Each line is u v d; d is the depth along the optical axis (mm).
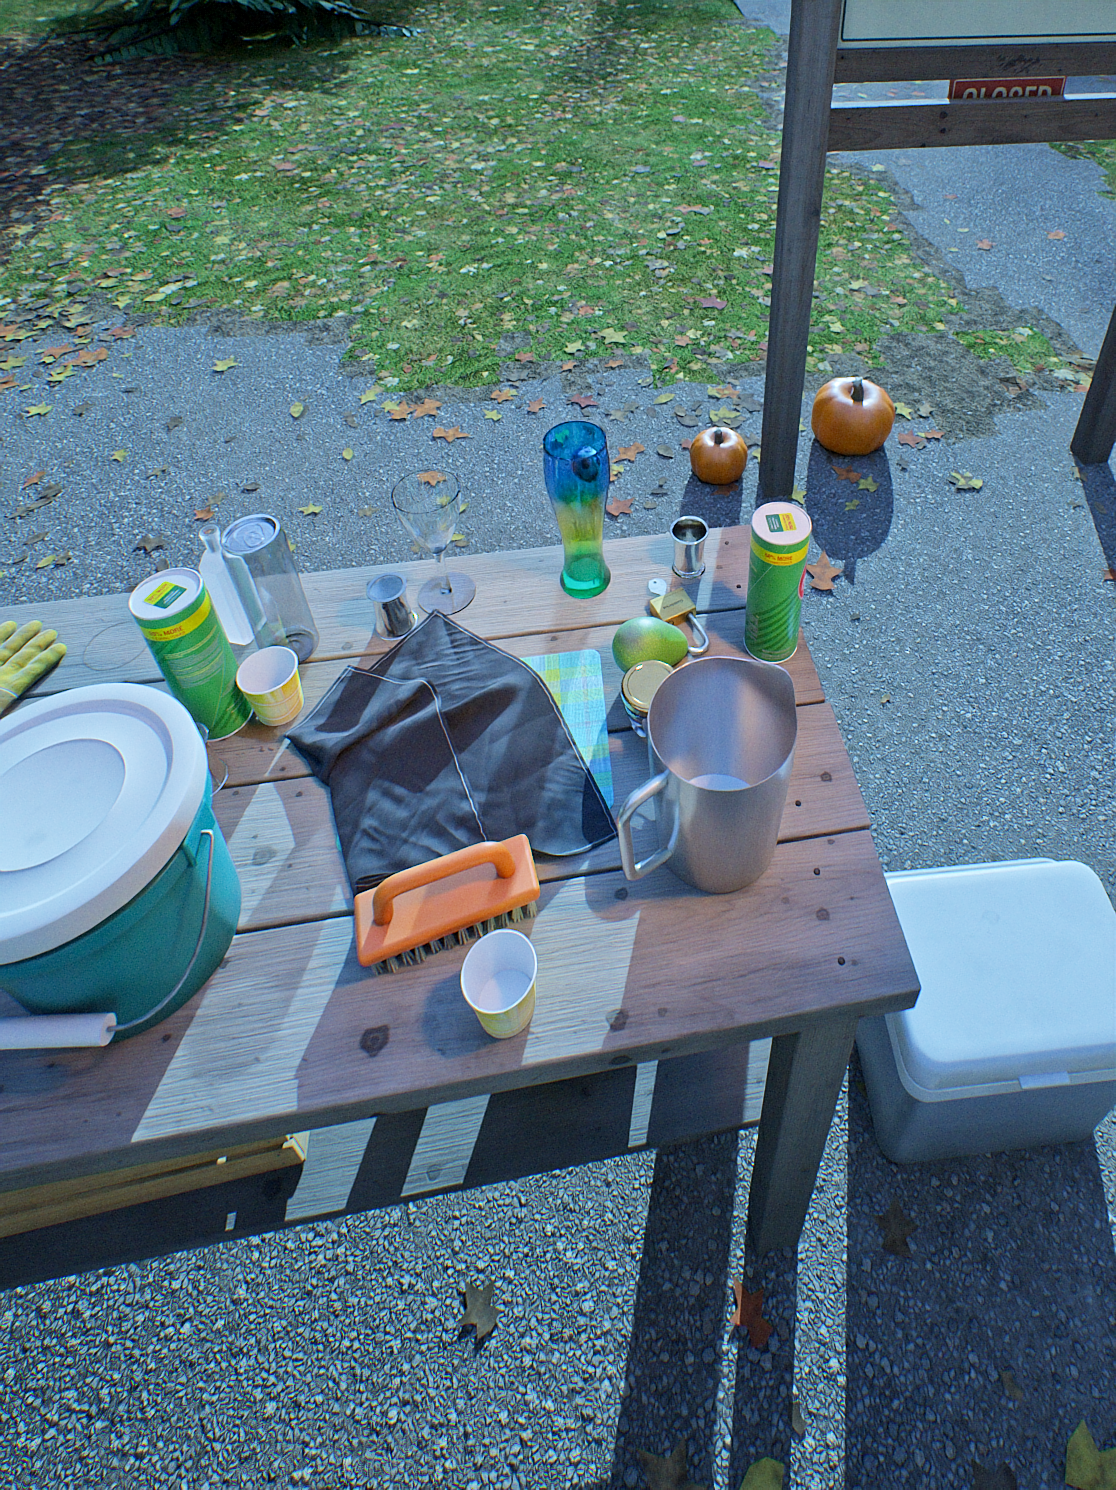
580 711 972
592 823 870
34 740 703
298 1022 730
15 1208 1025
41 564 2277
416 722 931
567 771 912
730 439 2571
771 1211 1141
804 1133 993
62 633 1048
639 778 911
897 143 2054
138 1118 677
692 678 830
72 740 703
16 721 712
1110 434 2640
